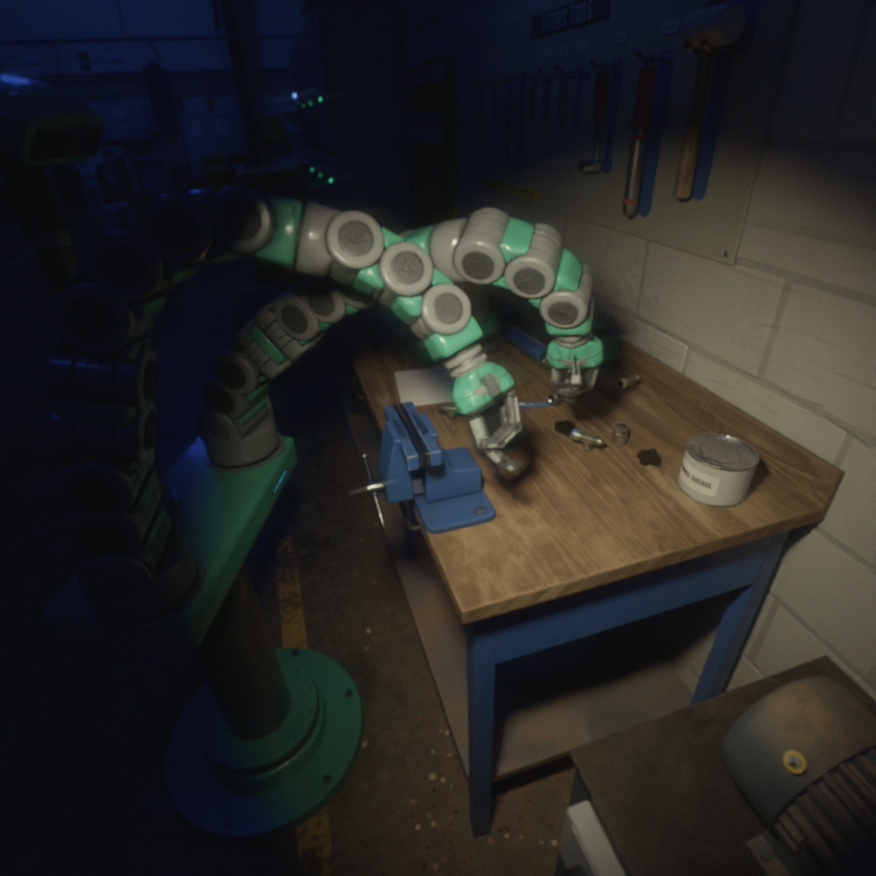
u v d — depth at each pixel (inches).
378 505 36.92
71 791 55.62
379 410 51.55
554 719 52.71
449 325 28.57
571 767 56.08
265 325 38.99
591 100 53.62
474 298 80.75
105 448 27.27
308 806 52.09
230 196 24.97
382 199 125.35
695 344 47.06
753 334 40.84
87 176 181.56
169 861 50.02
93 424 26.74
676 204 45.30
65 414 26.08
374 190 123.83
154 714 62.72
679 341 49.04
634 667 57.26
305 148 182.30
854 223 32.01
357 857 49.86
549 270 28.98
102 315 24.84
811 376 36.79
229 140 506.98
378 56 110.72
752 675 47.78
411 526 42.71
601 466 42.35
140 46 453.12
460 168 93.48
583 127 55.84
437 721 60.96
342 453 109.97
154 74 260.55
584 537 35.50
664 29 42.52
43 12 424.06
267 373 41.63
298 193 292.17
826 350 35.36
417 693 64.03
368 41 108.88
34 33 428.77
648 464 41.96
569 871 26.92
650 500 38.52
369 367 60.28
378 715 61.82
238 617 46.13
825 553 38.34
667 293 49.21
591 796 27.76
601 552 34.25
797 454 38.20
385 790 54.83
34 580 82.06
